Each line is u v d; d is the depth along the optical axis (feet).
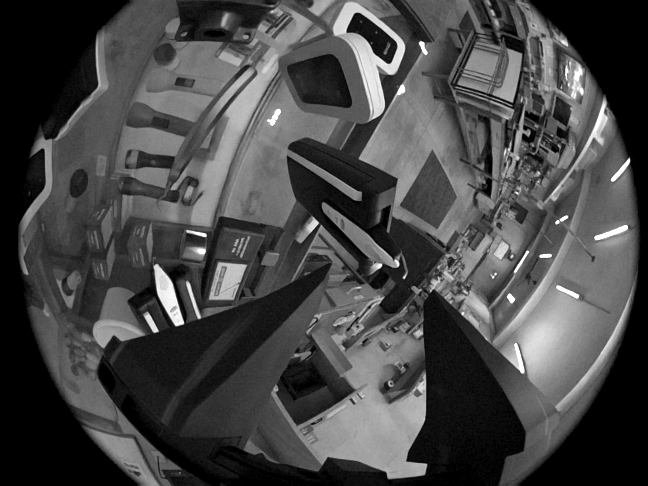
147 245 0.935
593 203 3.142
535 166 9.668
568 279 4.538
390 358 4.925
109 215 0.736
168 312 0.464
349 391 2.944
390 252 0.382
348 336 3.766
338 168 0.429
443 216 11.431
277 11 0.627
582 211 4.626
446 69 4.124
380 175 0.386
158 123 0.679
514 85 2.269
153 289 0.411
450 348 0.174
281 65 0.386
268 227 0.728
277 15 0.654
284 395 2.802
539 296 7.197
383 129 4.557
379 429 2.686
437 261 5.907
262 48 0.810
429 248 6.154
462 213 14.574
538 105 4.549
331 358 2.526
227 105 0.373
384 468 1.732
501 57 2.070
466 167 9.508
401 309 6.531
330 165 0.447
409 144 5.473
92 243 0.569
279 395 2.757
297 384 2.719
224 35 0.232
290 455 1.375
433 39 0.464
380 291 6.766
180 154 0.377
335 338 3.751
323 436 2.265
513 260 20.242
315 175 0.491
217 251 0.575
